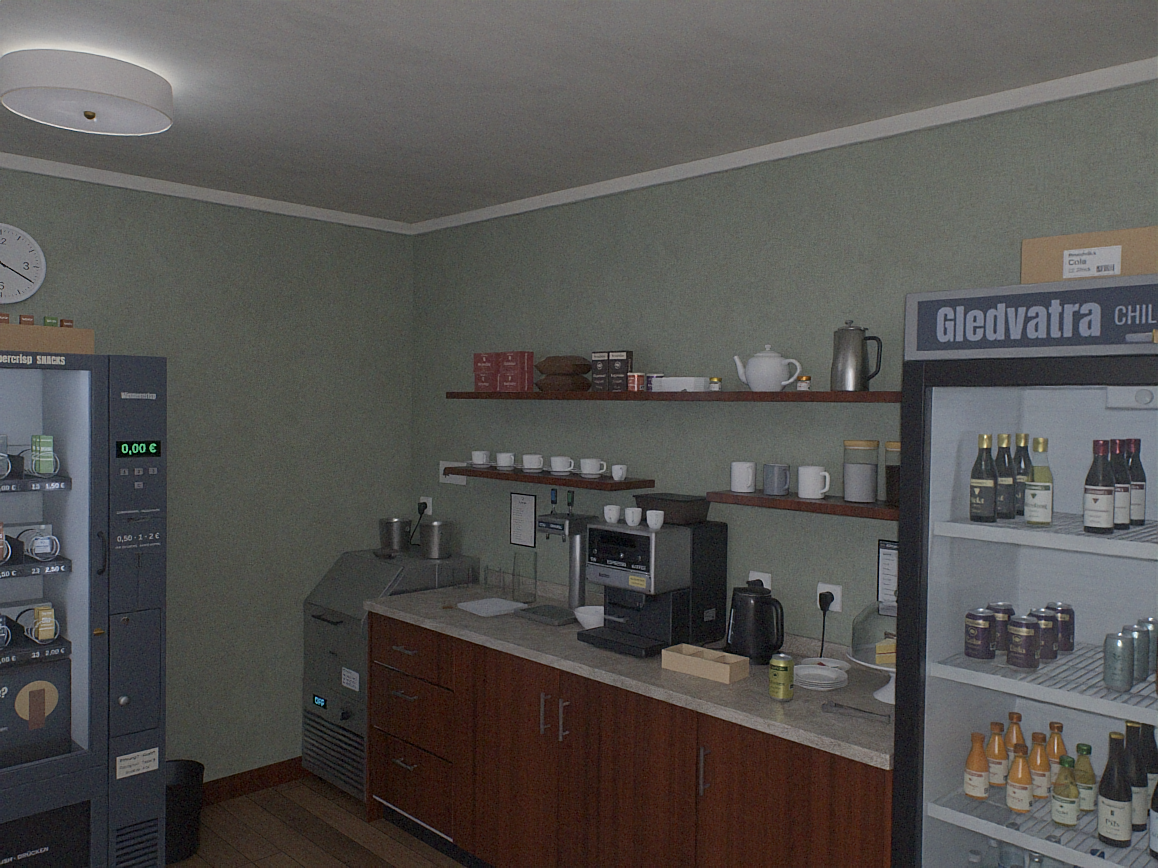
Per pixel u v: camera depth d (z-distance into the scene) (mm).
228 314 3925
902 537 2099
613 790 2804
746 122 2836
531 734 3066
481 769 3255
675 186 3381
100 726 2999
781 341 3068
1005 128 2556
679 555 3005
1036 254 2104
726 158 3177
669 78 2465
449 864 3451
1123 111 2353
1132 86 2329
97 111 2476
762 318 3120
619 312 3583
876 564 2837
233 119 2884
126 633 3045
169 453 3774
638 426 3519
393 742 3645
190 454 3832
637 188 3476
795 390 3032
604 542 3063
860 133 2824
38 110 2477
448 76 2474
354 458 4364
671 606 2986
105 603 2998
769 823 2411
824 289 2954
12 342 2971
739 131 2930
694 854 2589
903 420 2095
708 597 3118
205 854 3506
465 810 3322
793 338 3036
